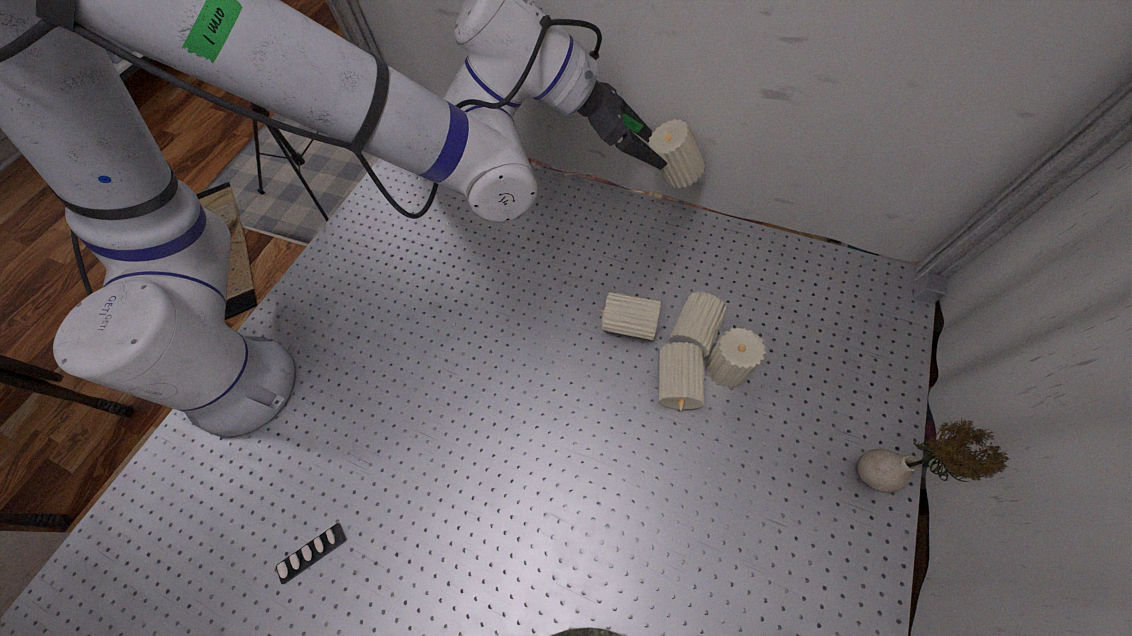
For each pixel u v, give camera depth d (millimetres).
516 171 572
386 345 893
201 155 2395
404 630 667
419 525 733
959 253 784
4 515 1375
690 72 751
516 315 902
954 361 748
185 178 2320
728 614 644
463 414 814
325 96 431
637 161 955
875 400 768
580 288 919
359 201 1083
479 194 582
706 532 695
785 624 634
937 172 718
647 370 826
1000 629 498
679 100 803
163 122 2557
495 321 899
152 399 685
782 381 796
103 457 1645
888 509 690
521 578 686
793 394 784
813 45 639
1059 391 538
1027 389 581
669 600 658
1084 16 505
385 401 838
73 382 1804
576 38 785
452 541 718
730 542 686
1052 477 504
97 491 1587
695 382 739
